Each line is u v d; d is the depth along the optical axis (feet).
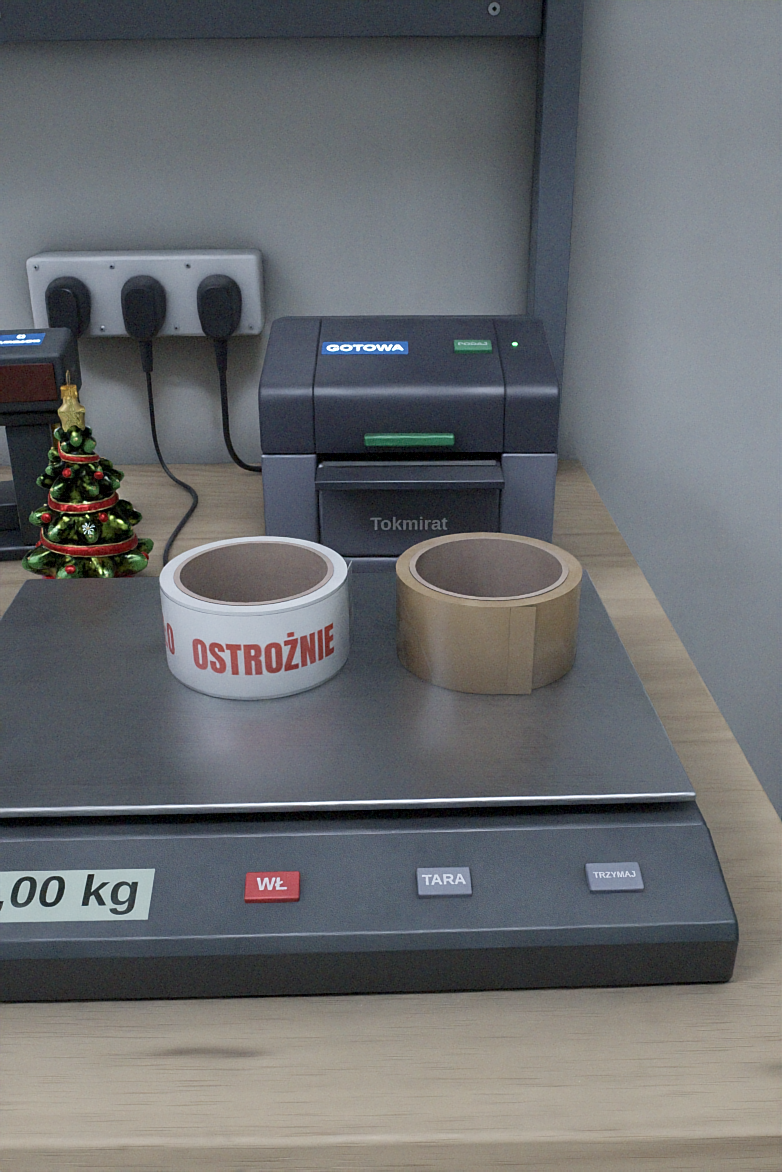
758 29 2.970
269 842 1.493
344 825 1.522
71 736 1.663
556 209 2.994
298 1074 1.305
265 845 1.489
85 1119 1.247
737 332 3.318
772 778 4.003
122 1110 1.258
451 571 1.972
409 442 2.354
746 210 3.170
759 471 3.506
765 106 3.053
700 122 3.069
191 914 1.407
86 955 1.375
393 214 3.162
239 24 2.839
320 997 1.417
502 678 1.757
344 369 2.405
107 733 1.670
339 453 2.475
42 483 2.376
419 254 3.211
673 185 3.139
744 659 3.793
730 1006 1.396
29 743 1.645
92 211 3.146
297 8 2.825
